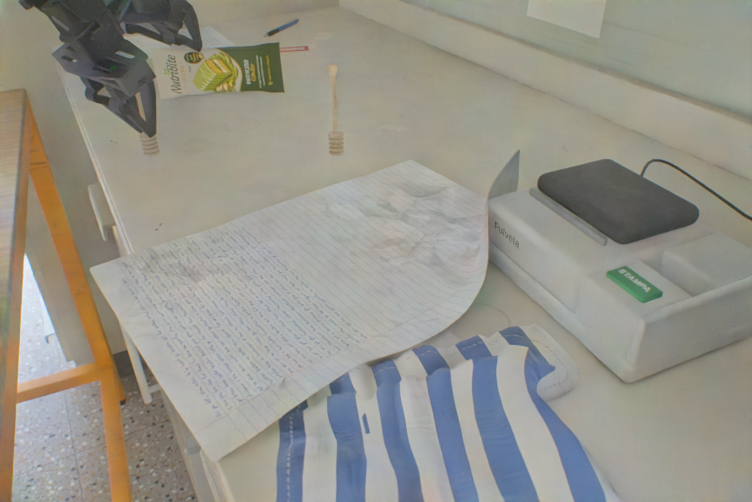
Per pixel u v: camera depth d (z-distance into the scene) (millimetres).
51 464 1504
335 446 379
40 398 1686
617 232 481
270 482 387
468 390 417
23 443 1560
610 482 381
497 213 542
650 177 712
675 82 773
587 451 390
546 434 370
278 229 634
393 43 1202
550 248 487
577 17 877
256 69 954
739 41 689
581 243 489
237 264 587
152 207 685
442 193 692
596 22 849
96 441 1559
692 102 738
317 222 644
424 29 1191
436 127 851
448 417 409
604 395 439
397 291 545
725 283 442
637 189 526
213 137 843
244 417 427
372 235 623
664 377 452
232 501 377
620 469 388
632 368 434
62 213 1347
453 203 673
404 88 986
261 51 943
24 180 969
